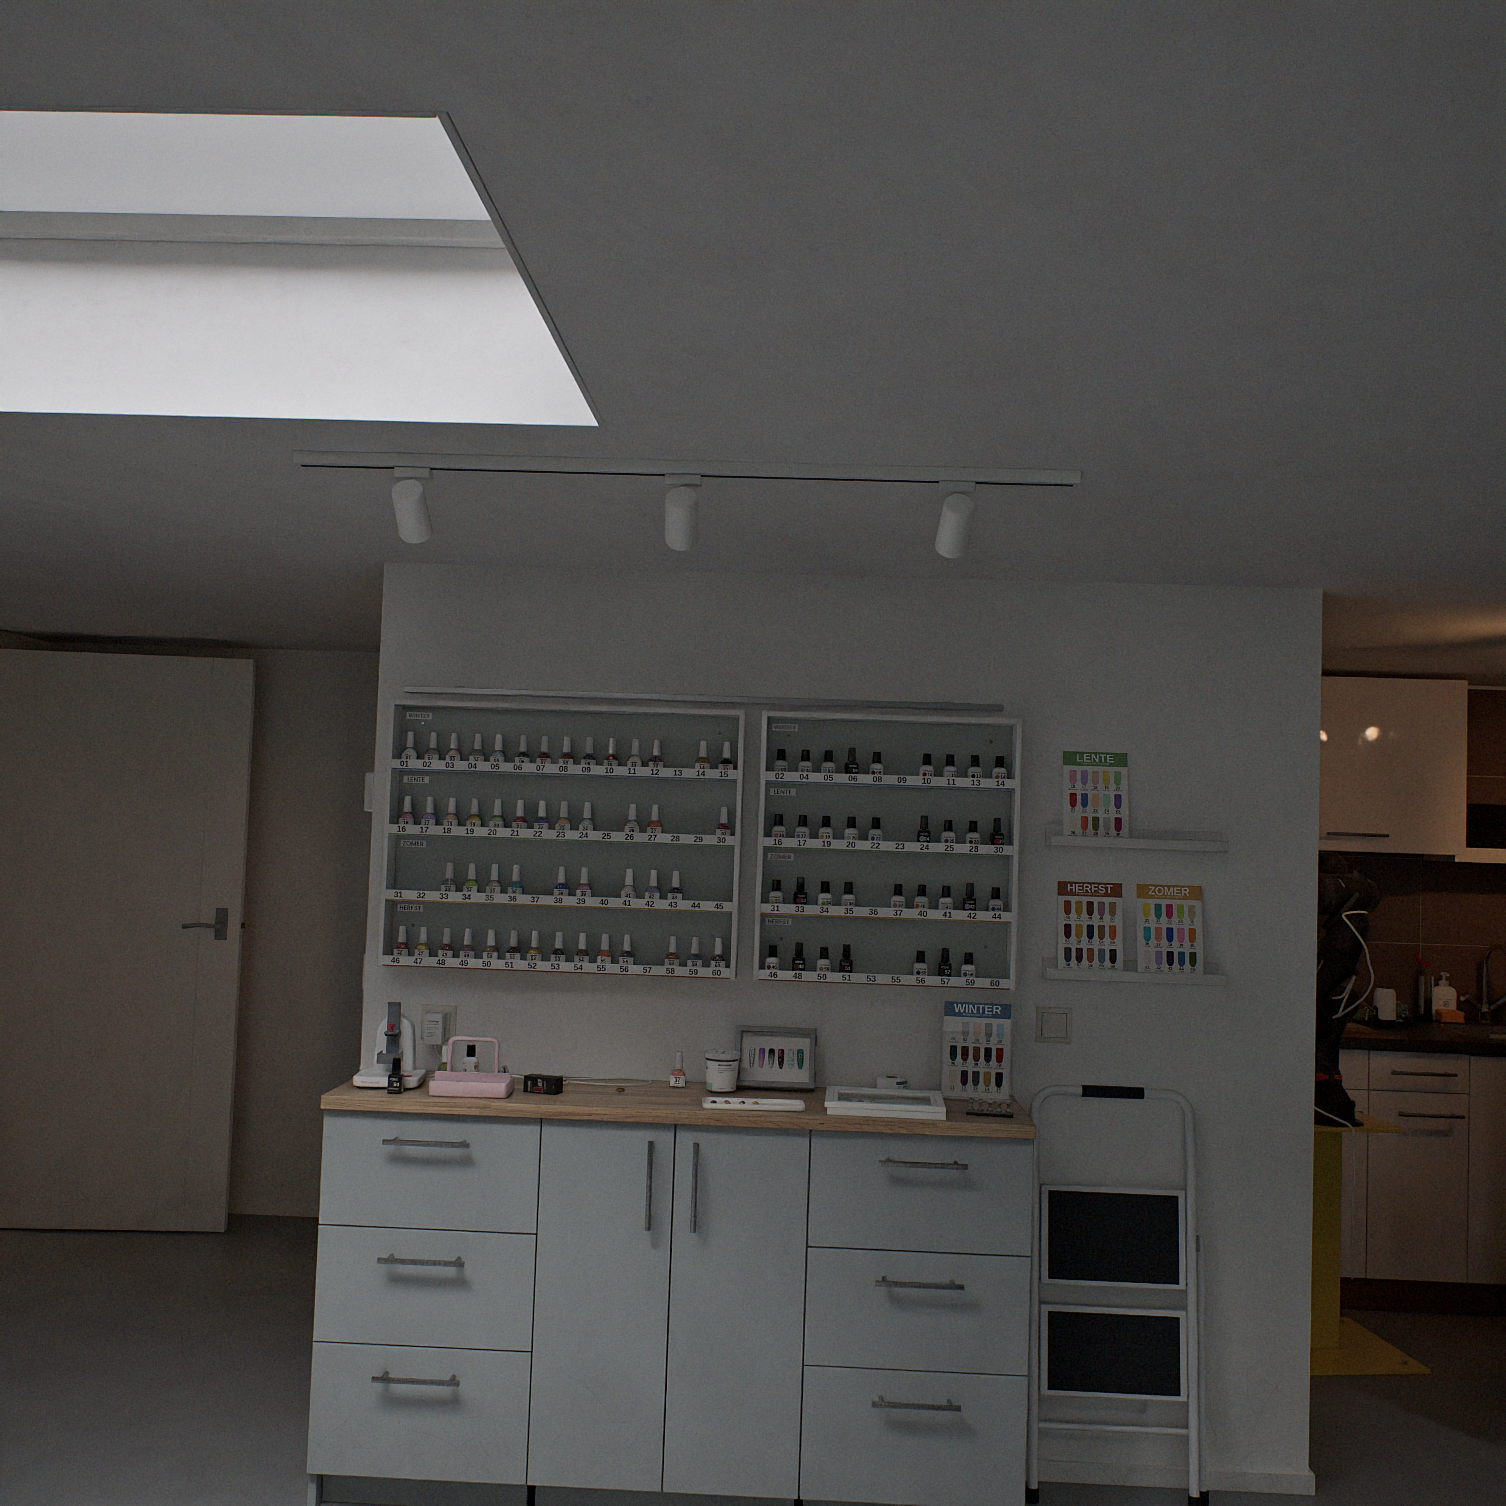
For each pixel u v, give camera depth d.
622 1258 3.083
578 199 1.445
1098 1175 3.402
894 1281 3.022
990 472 2.432
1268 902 3.419
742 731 3.405
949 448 2.322
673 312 1.752
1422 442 2.195
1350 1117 4.246
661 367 1.964
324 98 1.259
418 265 2.284
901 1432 3.044
